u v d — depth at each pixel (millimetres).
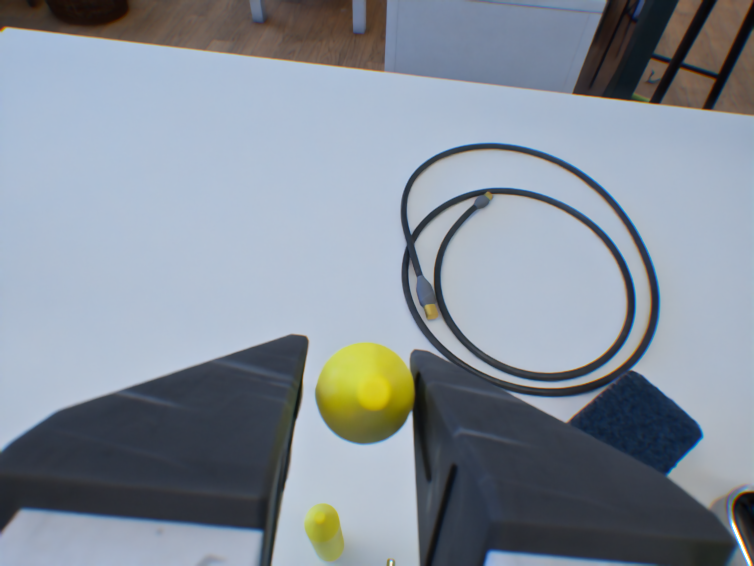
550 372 383
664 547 51
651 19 772
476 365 385
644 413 334
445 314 405
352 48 2084
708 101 1562
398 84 610
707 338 404
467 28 780
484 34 783
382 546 310
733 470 342
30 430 51
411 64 843
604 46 1720
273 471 52
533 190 503
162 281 426
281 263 441
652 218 483
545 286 432
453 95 599
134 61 628
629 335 404
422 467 84
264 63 632
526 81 833
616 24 1657
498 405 80
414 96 596
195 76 611
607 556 51
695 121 578
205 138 541
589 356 392
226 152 528
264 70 622
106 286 422
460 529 60
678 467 342
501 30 774
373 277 434
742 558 290
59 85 594
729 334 407
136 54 638
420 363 100
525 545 50
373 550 308
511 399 85
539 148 543
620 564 51
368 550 308
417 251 452
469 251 454
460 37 793
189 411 61
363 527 316
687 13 2331
